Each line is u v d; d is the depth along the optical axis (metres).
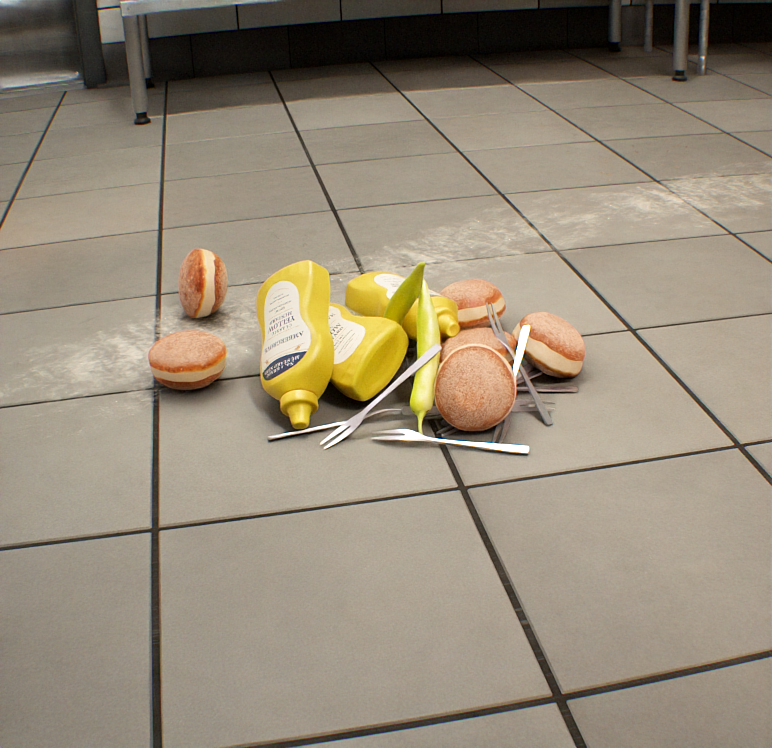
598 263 1.554
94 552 0.964
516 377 1.200
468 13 3.091
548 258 1.579
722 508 0.984
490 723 0.756
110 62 2.957
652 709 0.758
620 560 0.922
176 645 0.846
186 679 0.809
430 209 1.808
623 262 1.554
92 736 0.755
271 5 2.973
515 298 1.449
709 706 0.756
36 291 1.559
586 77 2.776
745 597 0.866
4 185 2.105
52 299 1.527
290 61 3.058
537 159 2.064
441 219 1.758
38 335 1.412
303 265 1.193
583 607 0.868
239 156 2.182
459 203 1.831
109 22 2.905
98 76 2.962
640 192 1.856
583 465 1.064
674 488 1.019
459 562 0.932
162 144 2.323
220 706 0.782
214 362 1.215
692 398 1.181
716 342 1.302
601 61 2.981
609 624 0.847
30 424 1.189
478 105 2.506
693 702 0.761
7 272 1.641
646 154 2.077
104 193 1.999
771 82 2.701
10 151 2.365
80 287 1.563
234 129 2.401
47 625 0.871
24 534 0.993
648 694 0.773
